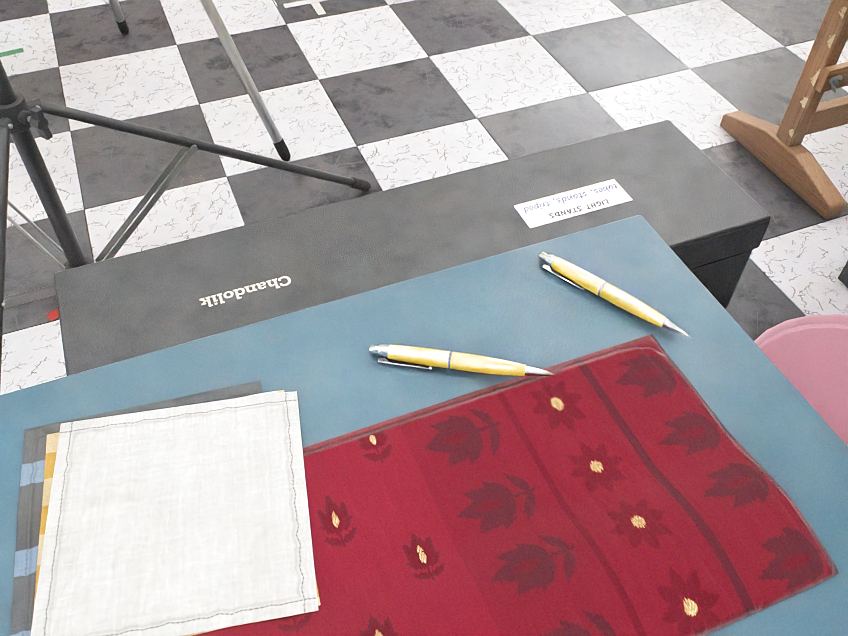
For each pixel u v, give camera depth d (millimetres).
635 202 1086
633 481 520
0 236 936
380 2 1867
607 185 1110
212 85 1625
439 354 577
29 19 1807
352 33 1769
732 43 1746
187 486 513
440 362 577
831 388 862
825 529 501
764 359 594
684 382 577
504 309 627
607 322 618
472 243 1030
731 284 1154
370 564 482
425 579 472
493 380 579
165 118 1546
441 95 1603
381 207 1077
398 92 1610
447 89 1618
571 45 1738
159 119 1543
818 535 498
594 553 476
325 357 593
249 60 1691
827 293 1234
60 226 1104
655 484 516
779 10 1848
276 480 516
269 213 1357
